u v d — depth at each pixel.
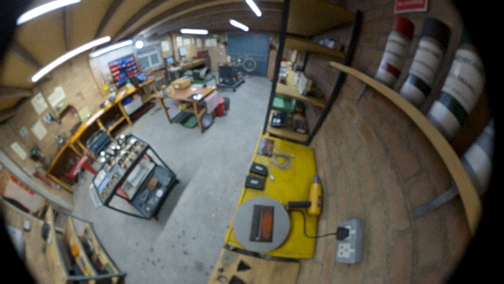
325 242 0.277
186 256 0.723
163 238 0.813
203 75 1.990
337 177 0.403
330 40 0.457
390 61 0.081
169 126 2.228
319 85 0.821
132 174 1.326
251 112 2.682
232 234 0.385
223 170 1.573
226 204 1.232
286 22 0.361
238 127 2.262
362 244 0.118
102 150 0.751
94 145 0.613
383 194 0.140
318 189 0.466
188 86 1.947
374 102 0.235
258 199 0.474
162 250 0.701
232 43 4.364
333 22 0.366
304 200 0.456
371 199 0.178
